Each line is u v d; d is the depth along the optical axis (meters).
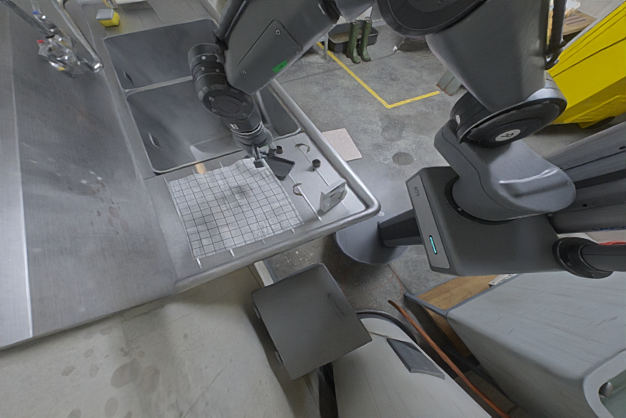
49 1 0.621
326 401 0.826
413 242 0.741
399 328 1.049
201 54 0.176
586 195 0.260
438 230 0.305
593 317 0.521
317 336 0.585
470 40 0.135
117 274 0.306
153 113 0.723
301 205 0.487
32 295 0.210
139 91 0.640
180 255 0.437
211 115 0.829
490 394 0.831
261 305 0.617
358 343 0.579
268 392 0.526
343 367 0.767
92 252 0.292
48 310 0.215
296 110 0.586
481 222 0.293
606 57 1.156
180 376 0.342
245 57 0.154
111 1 0.538
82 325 0.265
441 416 0.444
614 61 1.130
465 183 0.279
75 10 0.764
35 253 0.233
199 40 0.876
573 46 1.262
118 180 0.429
